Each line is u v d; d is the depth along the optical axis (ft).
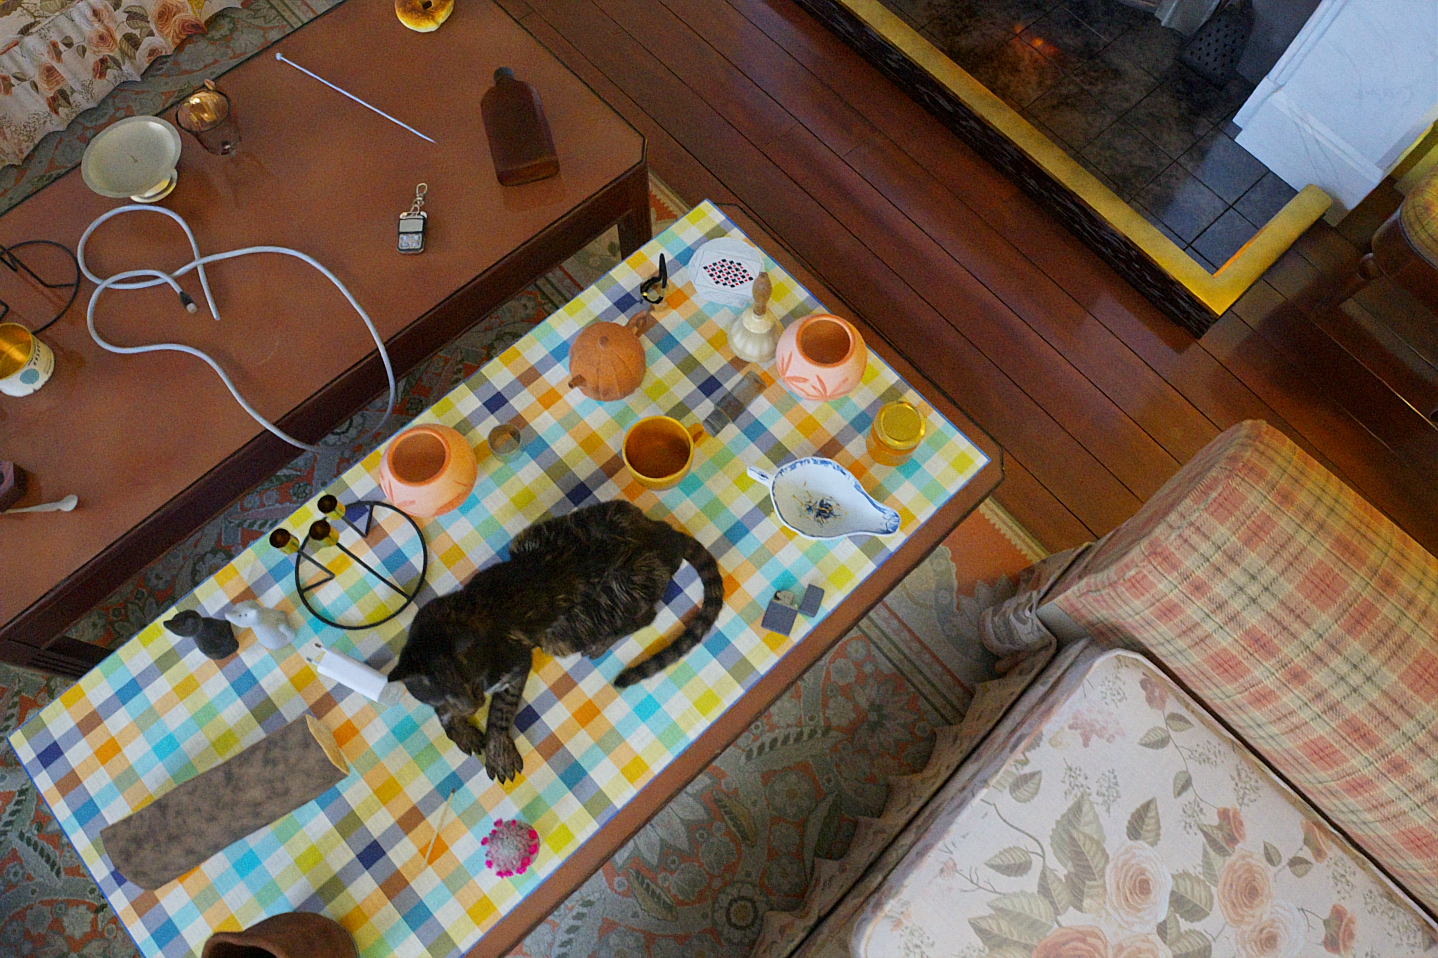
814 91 6.667
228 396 4.146
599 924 4.717
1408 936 3.474
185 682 3.674
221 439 4.072
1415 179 6.370
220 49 6.670
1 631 3.749
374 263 4.406
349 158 4.619
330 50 4.866
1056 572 4.676
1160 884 3.498
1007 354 5.954
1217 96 6.712
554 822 3.534
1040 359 5.948
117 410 4.109
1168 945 3.420
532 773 3.595
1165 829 3.574
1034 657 4.731
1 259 4.203
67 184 4.534
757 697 3.745
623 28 6.836
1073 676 3.971
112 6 6.072
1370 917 3.490
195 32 6.659
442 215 4.510
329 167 4.597
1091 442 5.753
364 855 3.470
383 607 3.806
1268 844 3.574
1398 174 6.523
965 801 3.751
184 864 3.364
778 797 4.960
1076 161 6.454
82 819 3.477
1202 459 3.746
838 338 4.177
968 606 5.352
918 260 6.184
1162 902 3.475
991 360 5.935
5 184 6.218
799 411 4.162
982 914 3.469
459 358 5.823
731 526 3.967
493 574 3.538
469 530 3.930
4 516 3.920
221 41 6.698
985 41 6.822
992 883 3.512
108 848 3.251
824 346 4.215
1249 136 6.460
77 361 4.189
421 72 4.823
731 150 6.459
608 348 3.984
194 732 3.608
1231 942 3.427
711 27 6.858
